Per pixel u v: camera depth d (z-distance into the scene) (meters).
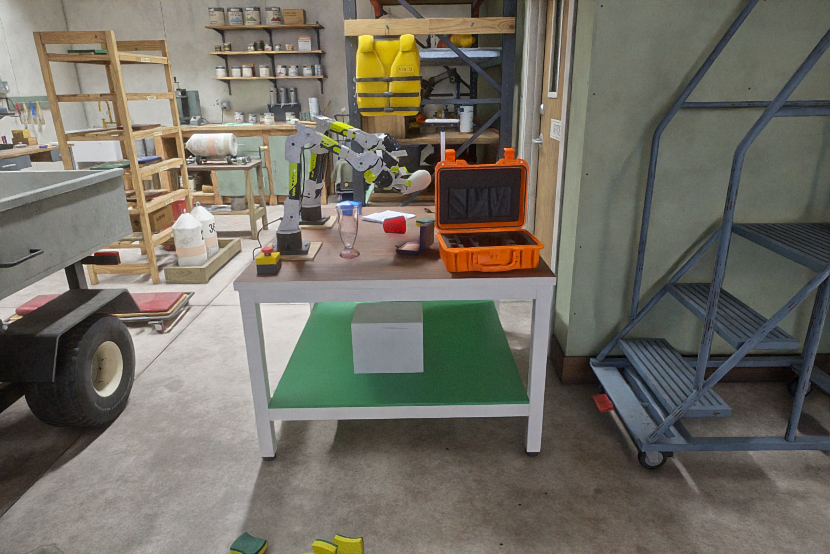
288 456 2.059
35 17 5.908
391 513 1.777
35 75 5.898
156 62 3.914
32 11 5.863
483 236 2.014
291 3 6.341
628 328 2.340
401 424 2.243
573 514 1.762
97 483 1.932
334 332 2.529
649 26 2.027
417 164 5.609
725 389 2.462
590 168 2.203
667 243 2.307
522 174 2.010
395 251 2.091
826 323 2.428
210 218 4.105
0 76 5.385
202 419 2.296
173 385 2.563
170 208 4.351
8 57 5.517
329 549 1.531
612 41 2.045
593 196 2.241
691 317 2.421
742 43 2.045
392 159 1.994
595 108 2.125
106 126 6.757
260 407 1.955
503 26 3.387
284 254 2.025
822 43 1.431
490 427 2.214
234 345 2.952
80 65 6.576
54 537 1.701
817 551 1.610
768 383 2.506
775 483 1.884
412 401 1.968
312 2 6.336
